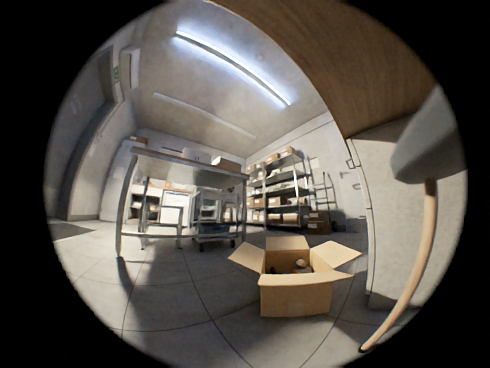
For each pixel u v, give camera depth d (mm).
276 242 601
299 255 508
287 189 2263
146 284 300
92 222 808
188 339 114
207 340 127
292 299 259
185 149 1002
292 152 2224
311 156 2363
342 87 191
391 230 215
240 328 191
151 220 1955
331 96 223
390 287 146
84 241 321
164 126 2526
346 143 417
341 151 1671
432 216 57
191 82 1526
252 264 347
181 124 2563
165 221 1939
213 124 2696
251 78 1531
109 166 1399
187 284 399
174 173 1082
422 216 144
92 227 651
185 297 303
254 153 4226
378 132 282
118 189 1458
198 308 258
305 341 122
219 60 1215
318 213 1644
